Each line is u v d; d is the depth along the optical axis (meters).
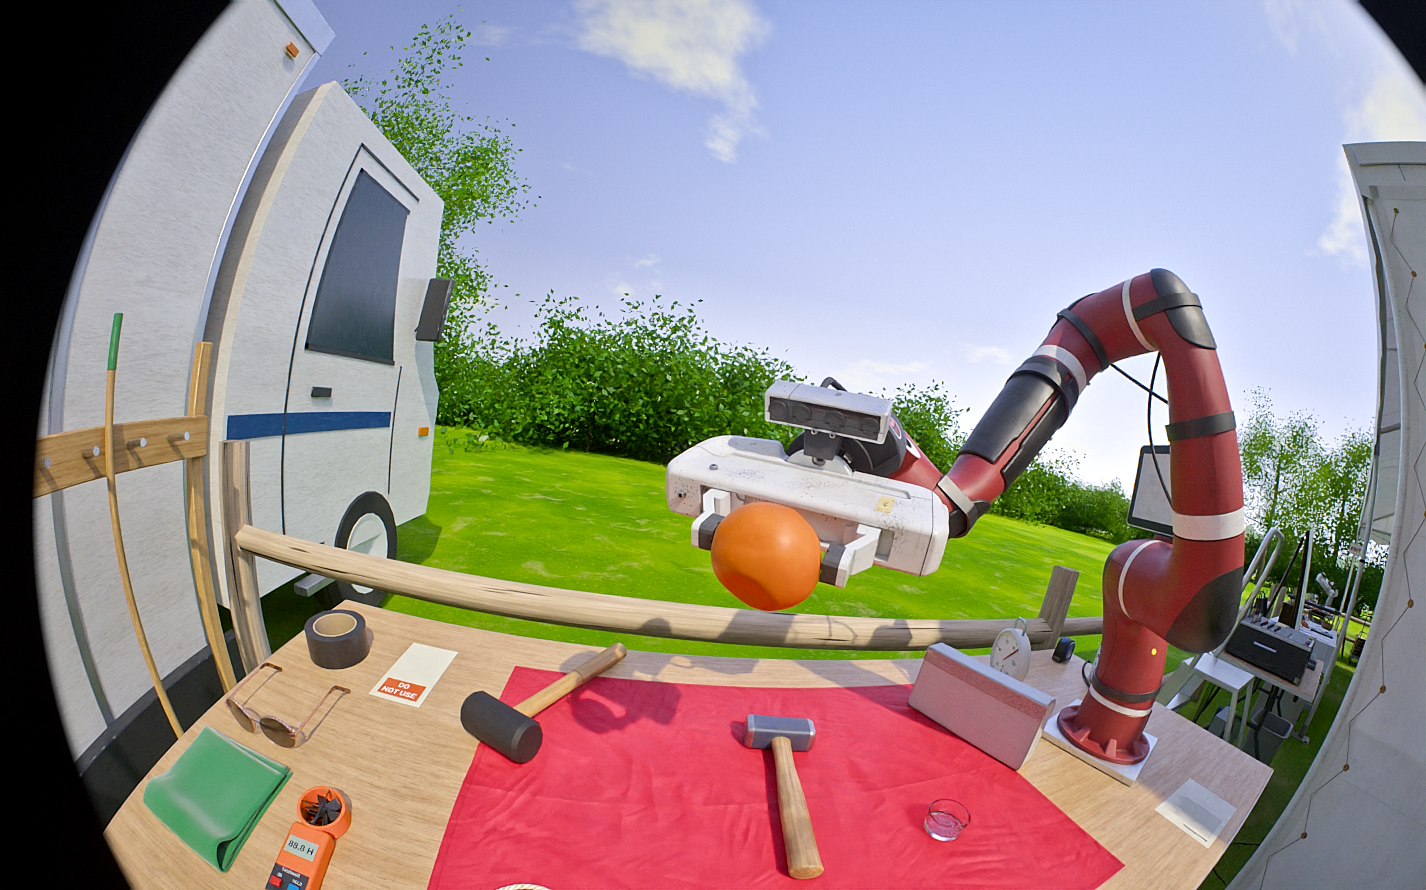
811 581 0.232
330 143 0.492
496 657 0.590
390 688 0.409
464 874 0.227
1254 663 1.129
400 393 1.633
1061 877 0.335
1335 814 0.268
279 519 0.833
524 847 0.290
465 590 0.757
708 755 0.519
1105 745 0.579
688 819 0.399
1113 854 0.356
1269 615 3.041
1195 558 0.387
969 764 0.573
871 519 0.267
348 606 0.528
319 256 0.732
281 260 0.549
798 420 0.311
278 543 0.558
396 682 0.426
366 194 0.827
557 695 0.515
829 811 0.452
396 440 1.683
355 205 0.797
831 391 0.311
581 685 0.597
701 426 12.037
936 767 0.562
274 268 0.531
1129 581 0.530
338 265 0.857
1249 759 0.500
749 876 0.337
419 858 0.216
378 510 1.583
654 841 0.356
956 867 0.368
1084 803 0.469
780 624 0.991
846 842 0.403
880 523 0.266
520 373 11.329
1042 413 0.472
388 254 1.154
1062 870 0.346
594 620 0.857
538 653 0.645
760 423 11.218
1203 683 2.243
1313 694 0.795
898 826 0.436
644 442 14.372
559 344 10.057
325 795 0.200
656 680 0.672
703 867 0.337
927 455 17.194
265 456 0.725
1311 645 0.910
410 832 0.236
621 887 0.287
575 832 0.334
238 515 0.487
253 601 0.540
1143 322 0.389
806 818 0.406
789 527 0.225
